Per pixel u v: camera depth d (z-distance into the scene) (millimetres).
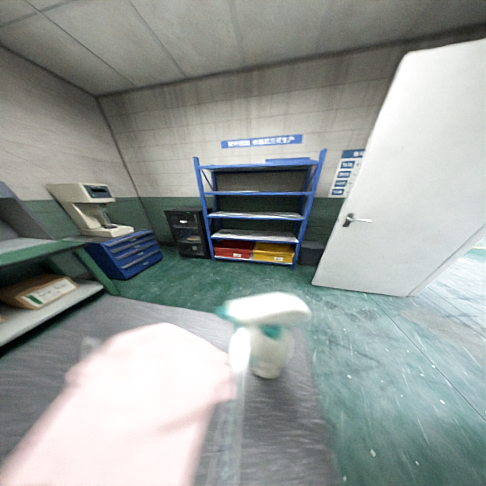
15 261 739
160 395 211
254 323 165
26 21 831
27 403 213
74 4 756
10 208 925
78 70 1166
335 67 1061
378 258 1124
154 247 1802
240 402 213
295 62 1086
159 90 1345
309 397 218
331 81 1103
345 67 1052
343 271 1271
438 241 956
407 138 726
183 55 1041
